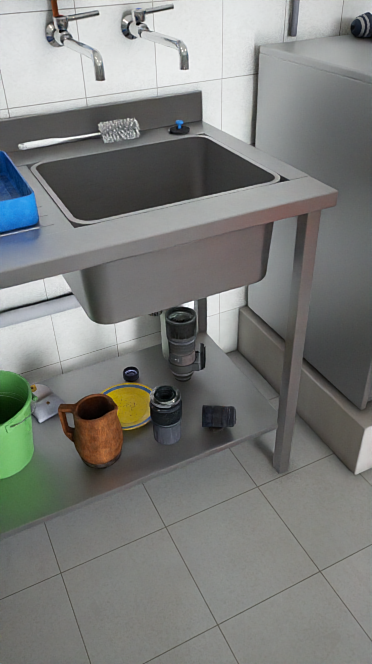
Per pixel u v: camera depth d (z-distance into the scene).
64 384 1.748
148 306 1.217
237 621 1.323
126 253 0.991
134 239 0.985
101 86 1.424
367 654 1.255
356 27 1.546
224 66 1.542
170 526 1.539
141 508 1.590
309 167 1.475
